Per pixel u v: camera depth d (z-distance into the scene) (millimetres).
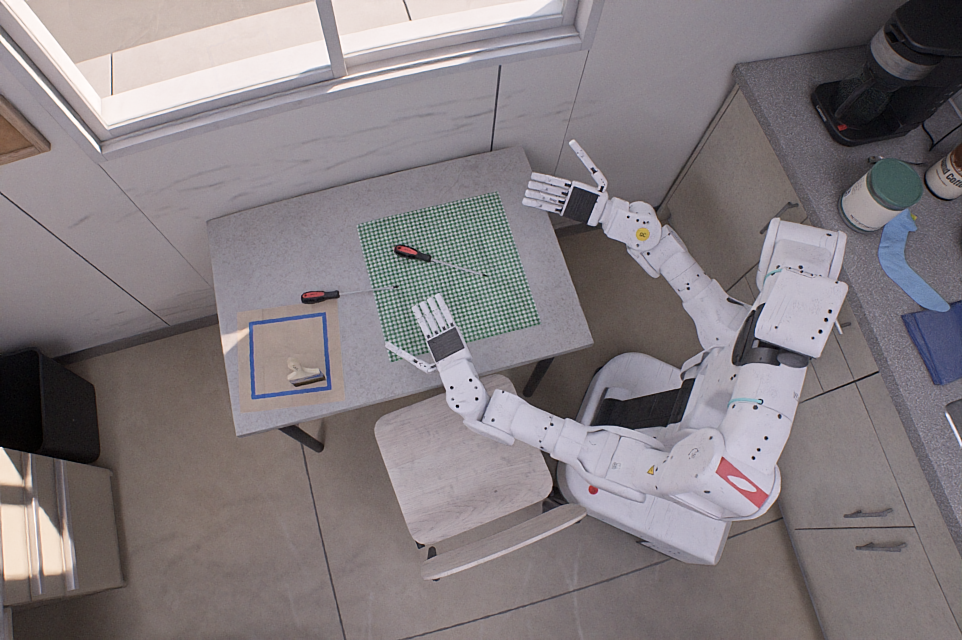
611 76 1479
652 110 1672
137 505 2028
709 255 2029
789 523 1995
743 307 1257
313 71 1245
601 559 1989
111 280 1737
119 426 2116
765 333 806
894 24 1174
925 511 1282
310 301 1456
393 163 1608
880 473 1410
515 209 1563
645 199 2232
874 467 1428
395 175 1593
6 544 1372
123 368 2185
